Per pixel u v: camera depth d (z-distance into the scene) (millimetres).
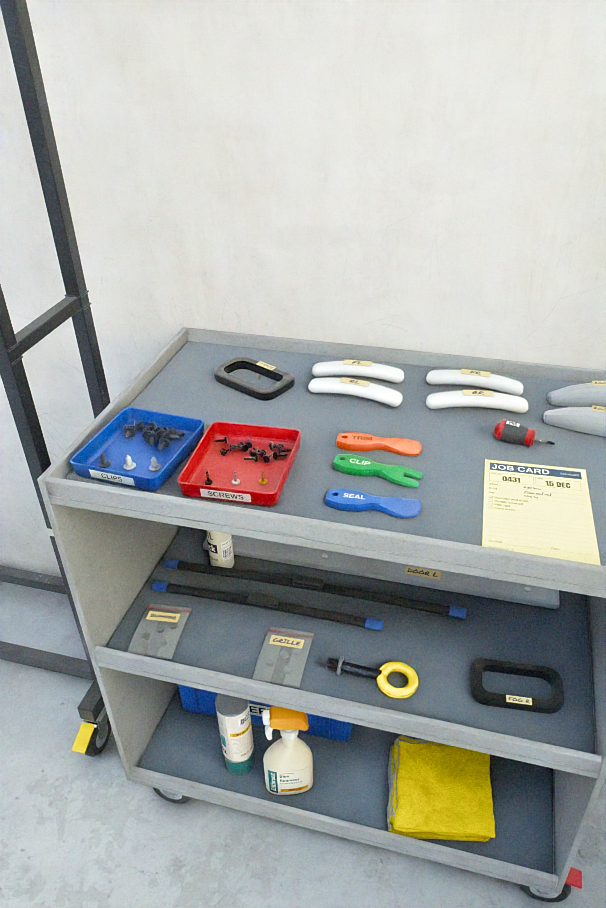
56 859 1511
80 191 1451
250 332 1531
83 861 1506
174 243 1460
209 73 1257
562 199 1220
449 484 1063
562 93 1133
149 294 1544
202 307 1528
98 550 1246
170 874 1481
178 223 1433
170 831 1554
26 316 1667
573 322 1333
